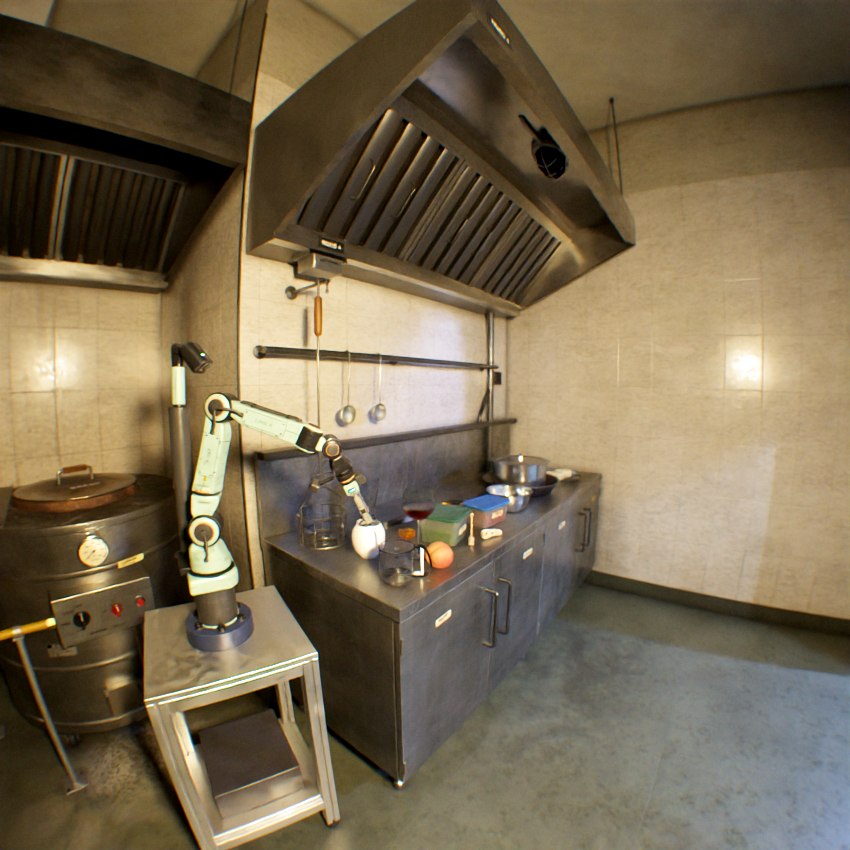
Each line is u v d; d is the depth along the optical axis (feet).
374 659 3.216
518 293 7.522
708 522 6.445
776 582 5.657
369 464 5.562
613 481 7.581
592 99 6.086
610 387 7.502
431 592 3.250
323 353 4.572
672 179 6.289
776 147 5.027
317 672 2.777
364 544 3.772
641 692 4.640
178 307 5.387
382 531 3.876
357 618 3.310
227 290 4.203
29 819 2.189
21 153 3.086
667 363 6.774
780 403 5.575
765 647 5.068
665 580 6.969
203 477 2.737
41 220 3.767
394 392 6.079
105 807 2.623
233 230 4.078
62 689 3.036
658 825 2.703
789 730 3.400
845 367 4.846
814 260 4.973
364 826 2.959
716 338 6.180
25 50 1.896
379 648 3.157
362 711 3.422
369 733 3.394
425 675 3.308
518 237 6.333
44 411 4.739
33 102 2.082
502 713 4.528
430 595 3.242
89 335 5.182
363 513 3.040
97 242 4.483
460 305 7.068
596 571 7.881
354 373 5.423
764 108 4.998
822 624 5.094
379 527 3.853
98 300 5.230
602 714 4.342
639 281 6.949
